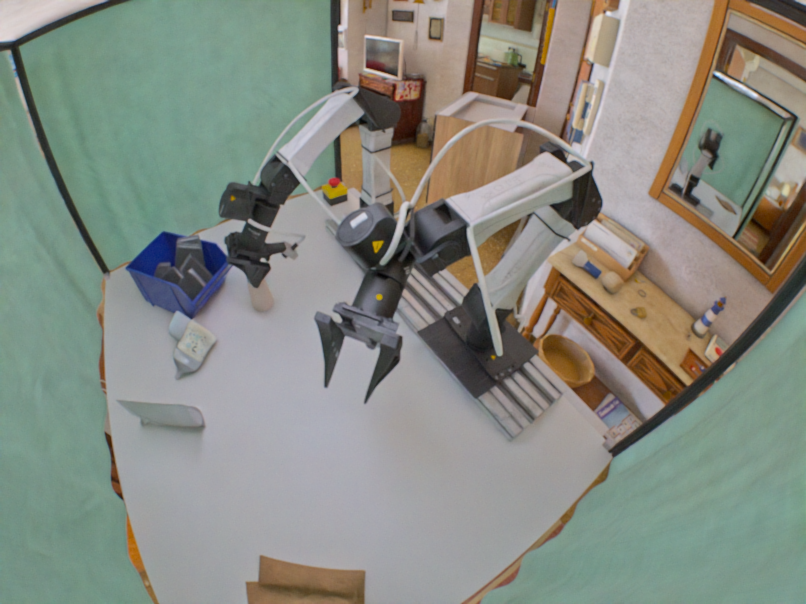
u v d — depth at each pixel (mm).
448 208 466
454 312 779
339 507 529
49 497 266
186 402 632
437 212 453
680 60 689
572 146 1676
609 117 1018
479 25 2618
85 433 462
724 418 268
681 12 587
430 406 679
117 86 590
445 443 626
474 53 2827
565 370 1553
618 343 1058
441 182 2369
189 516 474
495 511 535
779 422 161
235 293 855
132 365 672
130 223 859
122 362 673
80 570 243
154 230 933
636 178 1041
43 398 369
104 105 598
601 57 954
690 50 641
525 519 522
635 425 1314
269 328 786
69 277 635
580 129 1224
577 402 695
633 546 230
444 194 2426
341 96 585
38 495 245
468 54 2859
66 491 309
